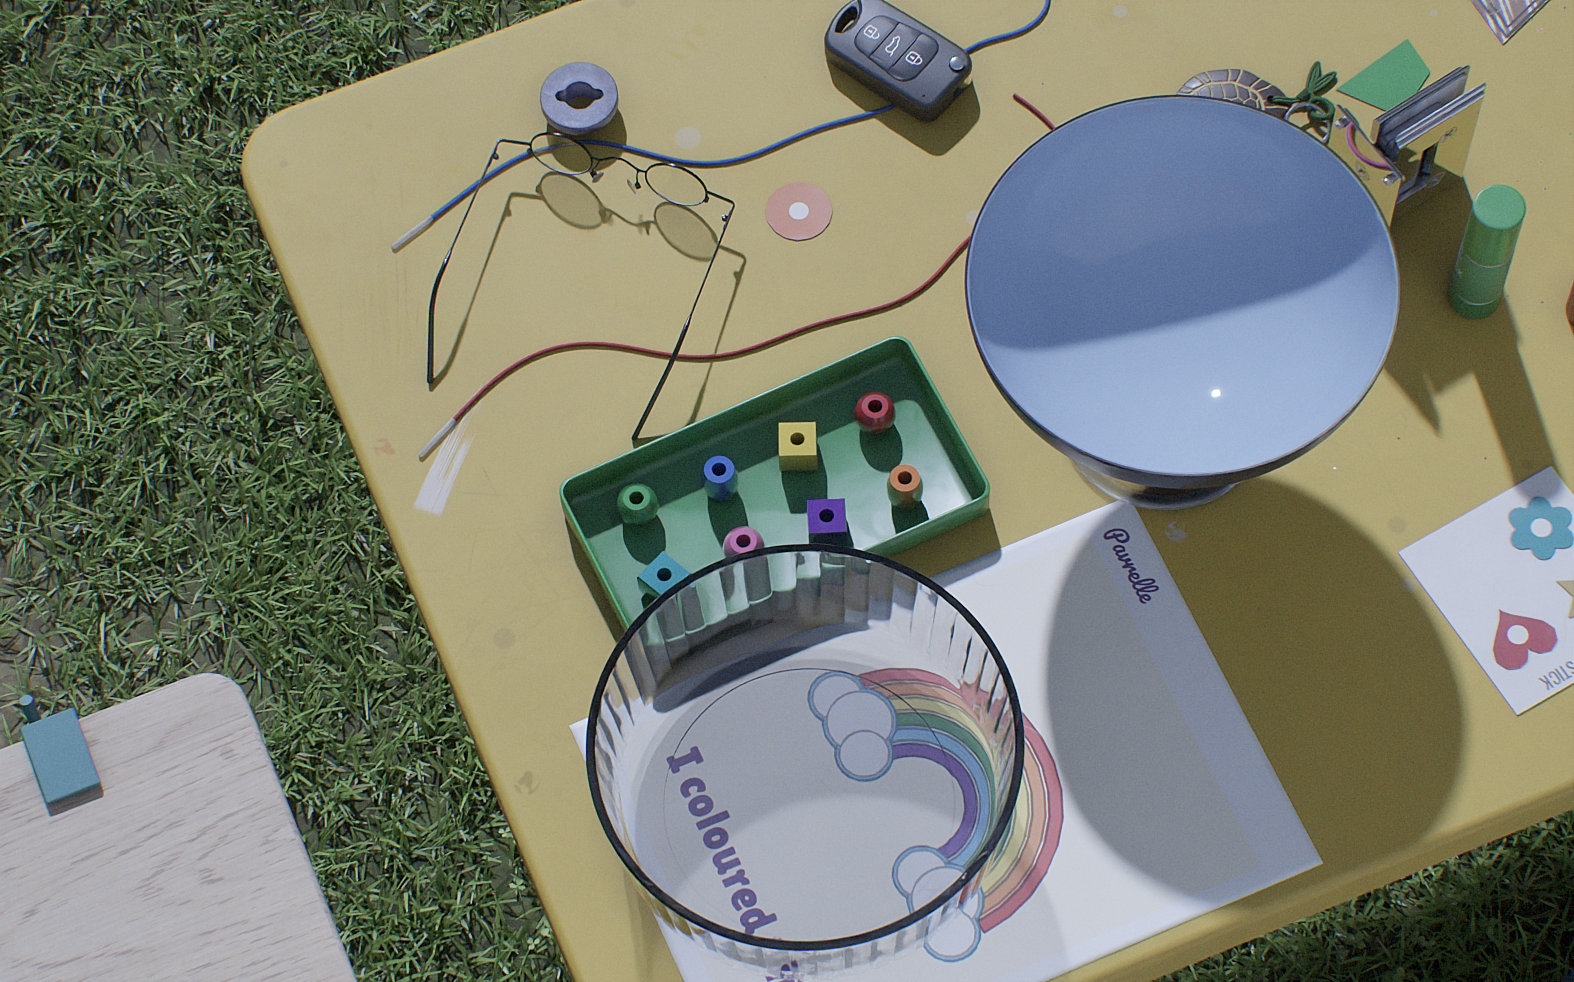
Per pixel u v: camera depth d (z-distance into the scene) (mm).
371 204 2016
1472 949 2348
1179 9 2048
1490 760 1870
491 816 2399
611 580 1922
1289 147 1858
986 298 1849
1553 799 1865
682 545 1929
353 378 1975
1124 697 1889
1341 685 1888
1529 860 2359
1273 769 1871
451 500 1945
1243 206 1887
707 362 1972
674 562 1902
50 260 2574
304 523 2487
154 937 1605
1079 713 1887
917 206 2005
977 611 1910
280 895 1610
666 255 1998
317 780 2410
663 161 2021
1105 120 1861
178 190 2568
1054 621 1907
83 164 2606
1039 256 1879
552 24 2057
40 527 2495
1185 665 1895
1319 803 1864
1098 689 1891
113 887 1614
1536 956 2345
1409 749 1873
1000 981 1832
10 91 2631
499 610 1920
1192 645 1899
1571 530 1917
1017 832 1863
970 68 2017
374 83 2046
